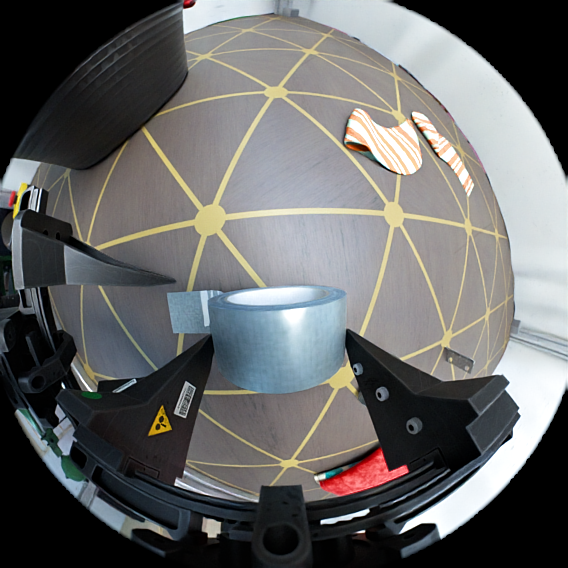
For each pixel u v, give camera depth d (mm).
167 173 129
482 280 186
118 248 129
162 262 137
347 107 138
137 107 80
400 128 138
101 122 57
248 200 140
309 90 132
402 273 162
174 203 133
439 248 166
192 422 59
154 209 131
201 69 109
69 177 99
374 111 142
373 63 129
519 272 191
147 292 137
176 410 51
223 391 154
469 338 193
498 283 199
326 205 147
